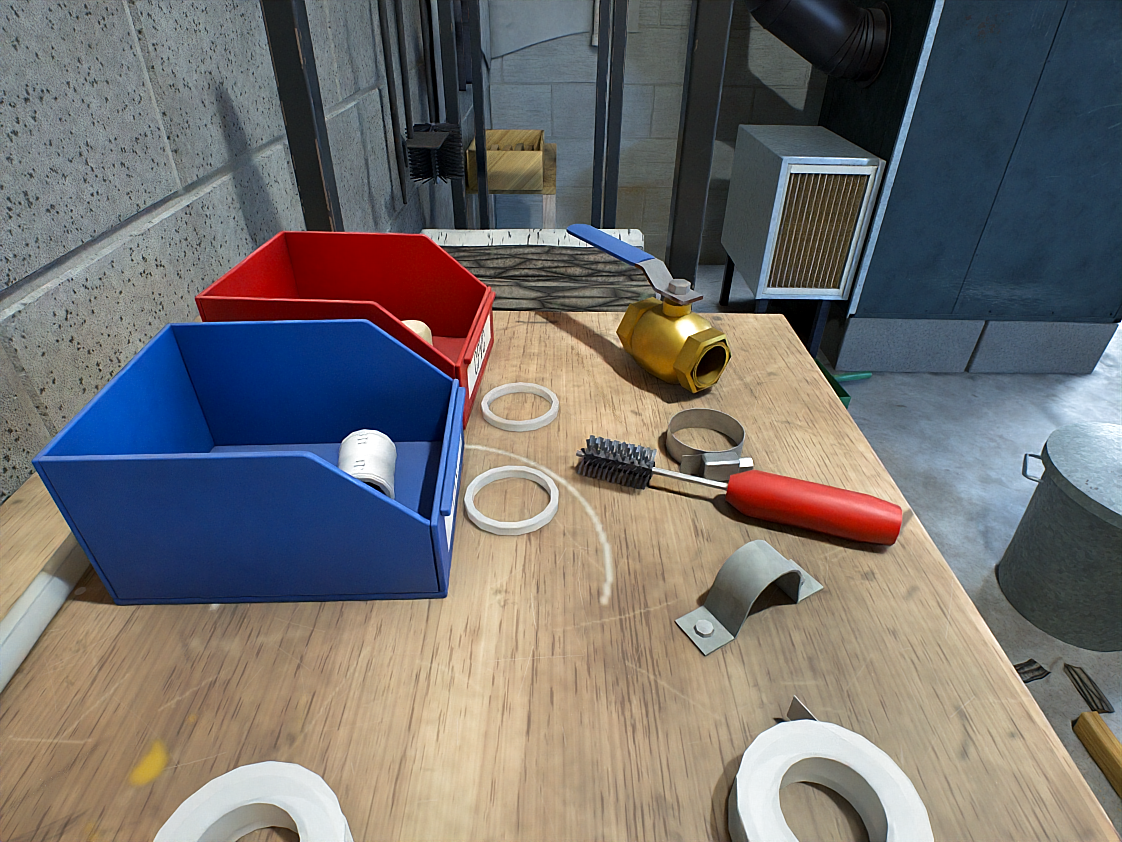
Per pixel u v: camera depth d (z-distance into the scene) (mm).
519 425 357
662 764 202
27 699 217
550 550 279
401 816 189
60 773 197
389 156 1029
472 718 215
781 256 1963
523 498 307
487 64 2447
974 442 1822
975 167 1764
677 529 290
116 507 222
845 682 226
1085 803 190
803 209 1881
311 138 474
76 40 348
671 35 2416
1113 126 1692
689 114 463
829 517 276
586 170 2710
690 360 358
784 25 1799
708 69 445
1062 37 1573
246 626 245
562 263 1046
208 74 485
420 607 253
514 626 246
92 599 254
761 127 2176
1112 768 1023
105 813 187
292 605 253
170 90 437
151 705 217
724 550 279
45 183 330
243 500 223
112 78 379
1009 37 1577
